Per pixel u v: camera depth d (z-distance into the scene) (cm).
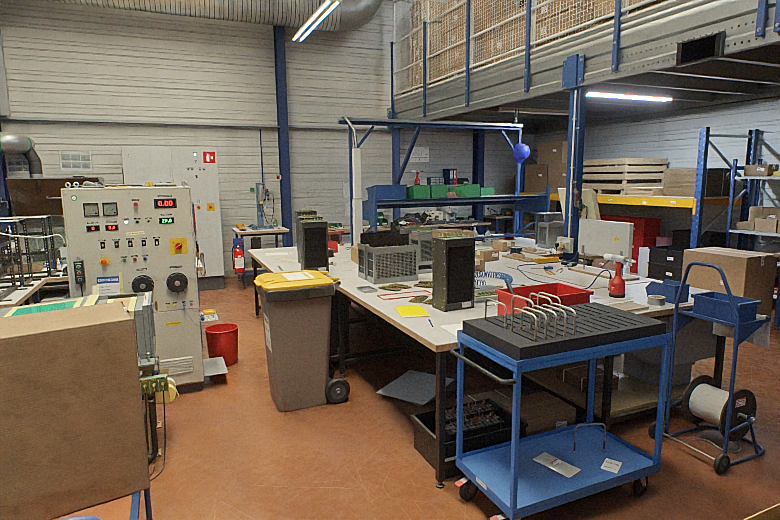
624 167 774.1
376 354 495.8
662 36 431.8
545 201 655.1
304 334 370.0
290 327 364.8
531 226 1054.1
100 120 784.9
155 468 303.9
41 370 152.1
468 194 601.4
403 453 317.6
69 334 154.9
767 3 355.0
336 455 316.1
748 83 687.1
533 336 234.0
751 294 553.4
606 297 359.8
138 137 809.0
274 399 386.1
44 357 152.1
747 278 546.5
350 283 416.5
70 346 155.4
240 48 850.4
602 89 671.6
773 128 674.4
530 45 584.3
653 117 844.9
